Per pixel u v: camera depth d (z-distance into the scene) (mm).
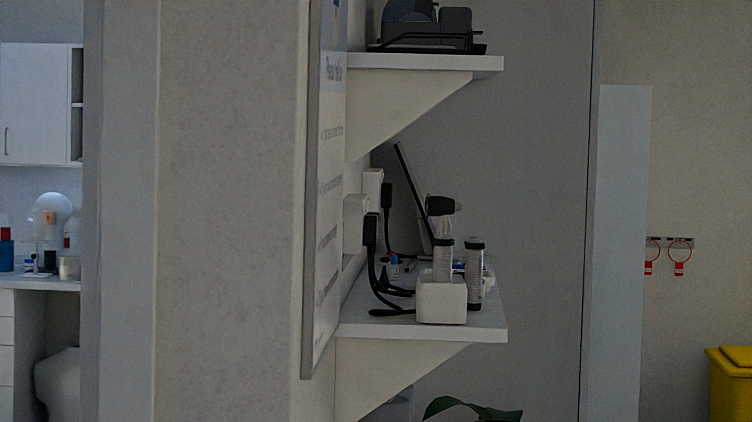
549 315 3196
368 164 3016
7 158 7351
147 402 1638
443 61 2155
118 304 1632
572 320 3194
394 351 2277
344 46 2093
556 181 3174
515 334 3204
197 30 1619
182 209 1635
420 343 2274
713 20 5671
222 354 1645
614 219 5273
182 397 1651
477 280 2350
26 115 7329
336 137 2002
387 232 2912
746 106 5689
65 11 7601
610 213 5272
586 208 3181
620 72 5706
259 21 1614
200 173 1630
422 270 2625
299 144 1646
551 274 3189
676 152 5717
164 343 1647
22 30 7621
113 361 1637
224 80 1621
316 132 1720
